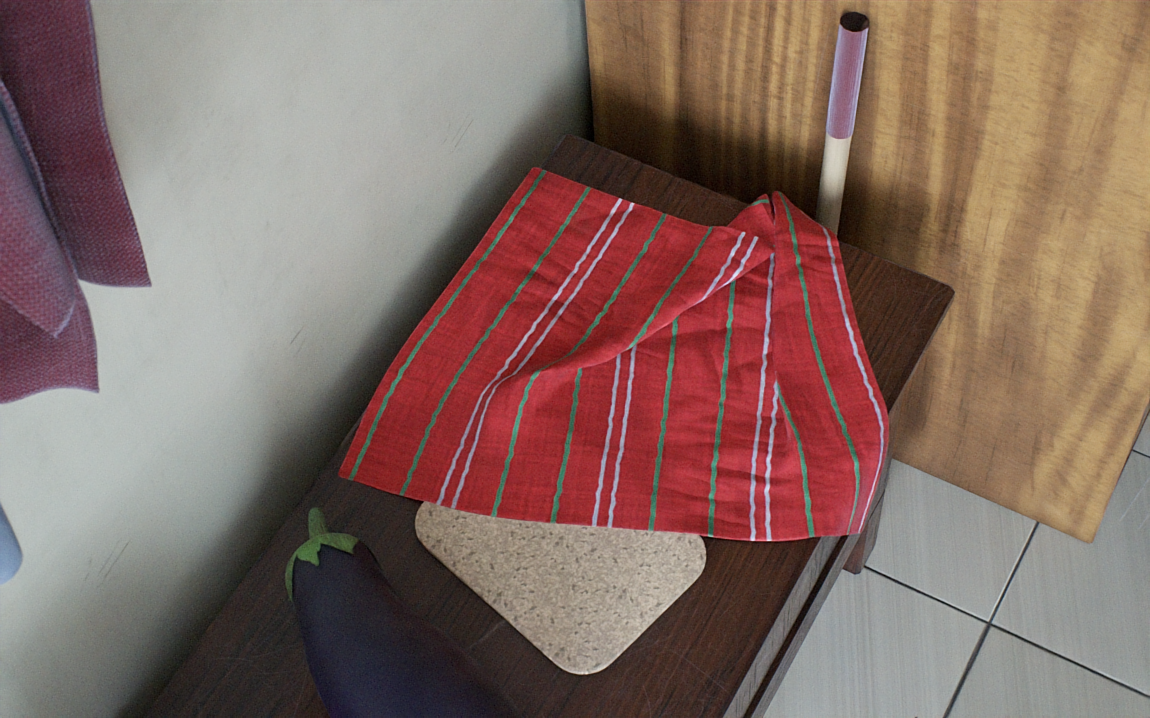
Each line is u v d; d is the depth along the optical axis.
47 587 1.222
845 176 1.558
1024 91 1.403
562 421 1.421
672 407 1.427
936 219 1.576
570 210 1.543
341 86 1.310
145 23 1.071
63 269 0.867
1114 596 1.816
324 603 1.268
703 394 1.432
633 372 1.447
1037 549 1.849
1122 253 1.487
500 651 1.324
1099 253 1.501
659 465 1.399
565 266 1.511
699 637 1.321
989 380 1.718
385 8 1.322
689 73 1.596
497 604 1.339
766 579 1.343
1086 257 1.513
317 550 1.302
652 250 1.514
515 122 1.617
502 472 1.399
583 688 1.304
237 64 1.176
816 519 1.363
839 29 1.427
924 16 1.396
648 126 1.687
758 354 1.451
